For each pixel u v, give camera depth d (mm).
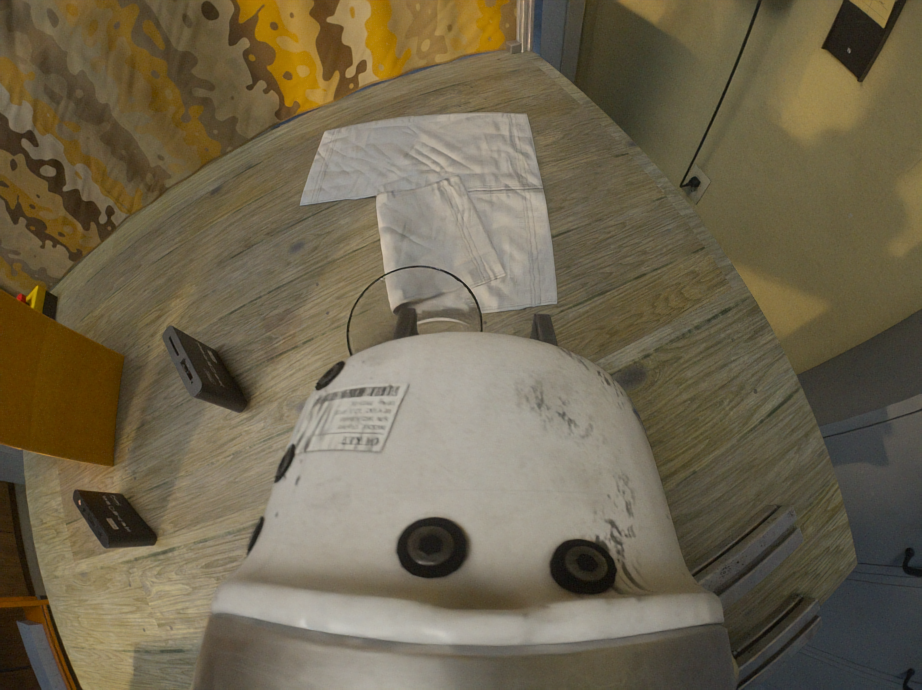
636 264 346
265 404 331
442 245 363
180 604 268
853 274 528
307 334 350
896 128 272
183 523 297
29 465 329
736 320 319
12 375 193
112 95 275
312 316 356
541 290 342
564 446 51
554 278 345
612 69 976
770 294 826
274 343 350
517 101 437
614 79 999
